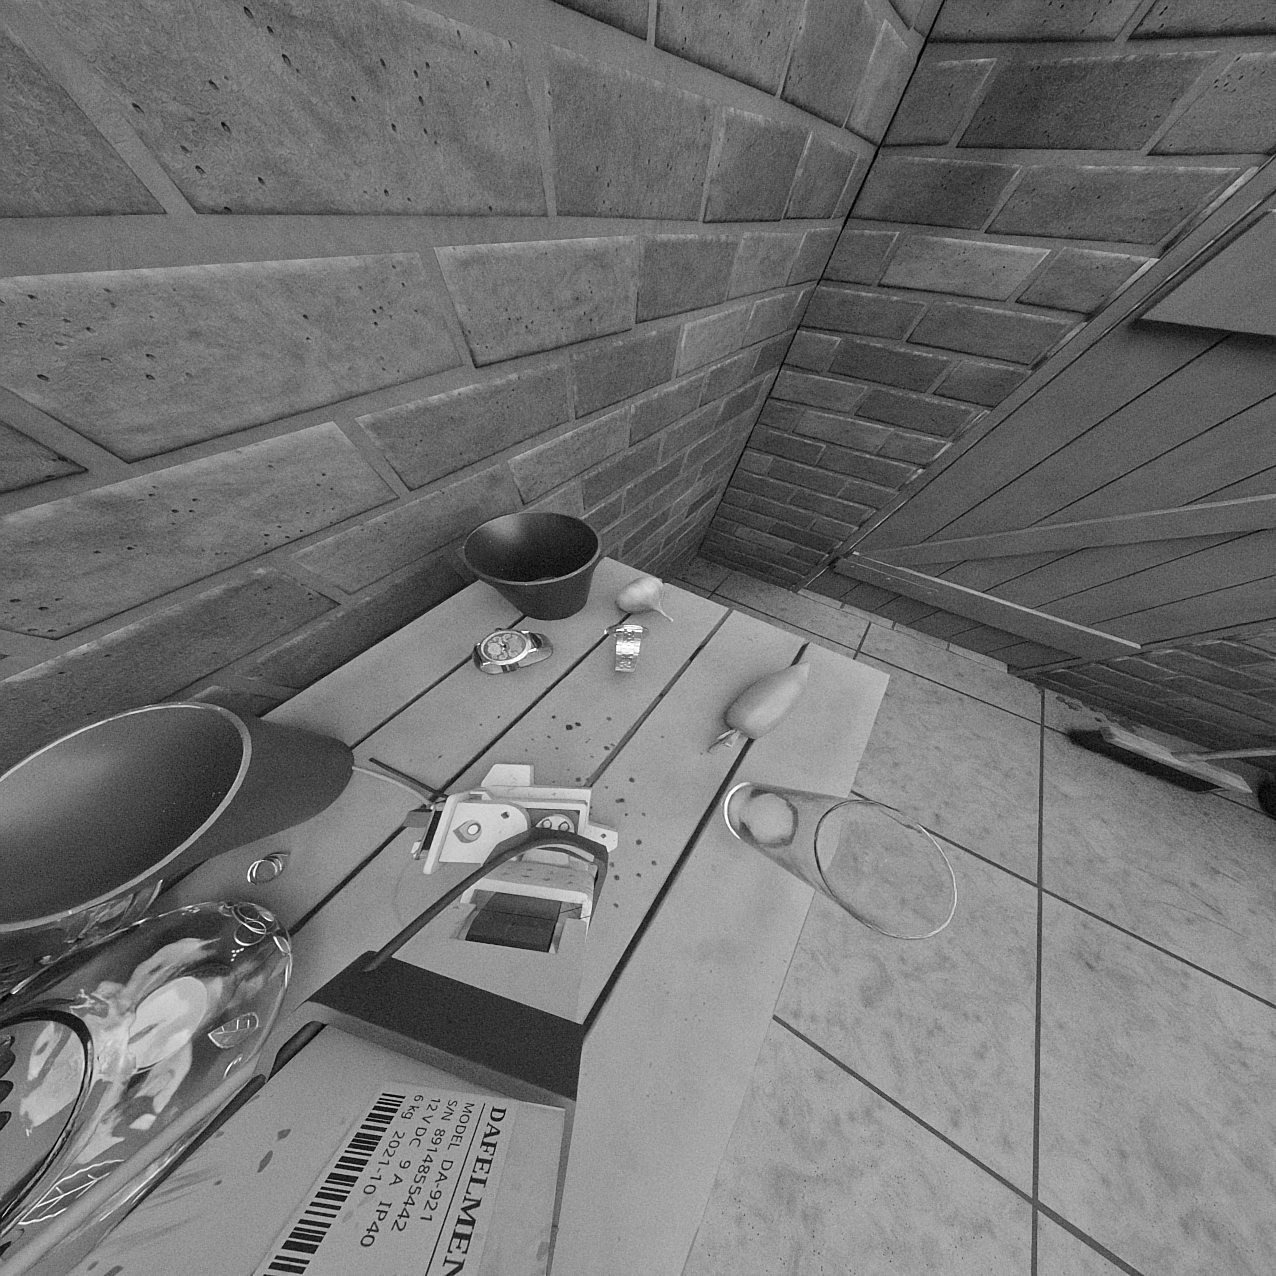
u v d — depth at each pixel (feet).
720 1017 0.598
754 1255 1.627
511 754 0.856
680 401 1.622
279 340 0.530
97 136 0.349
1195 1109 1.956
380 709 0.912
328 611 0.901
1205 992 2.257
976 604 3.182
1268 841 2.833
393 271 0.581
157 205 0.394
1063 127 1.325
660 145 0.792
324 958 0.621
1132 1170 1.821
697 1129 0.526
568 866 0.535
